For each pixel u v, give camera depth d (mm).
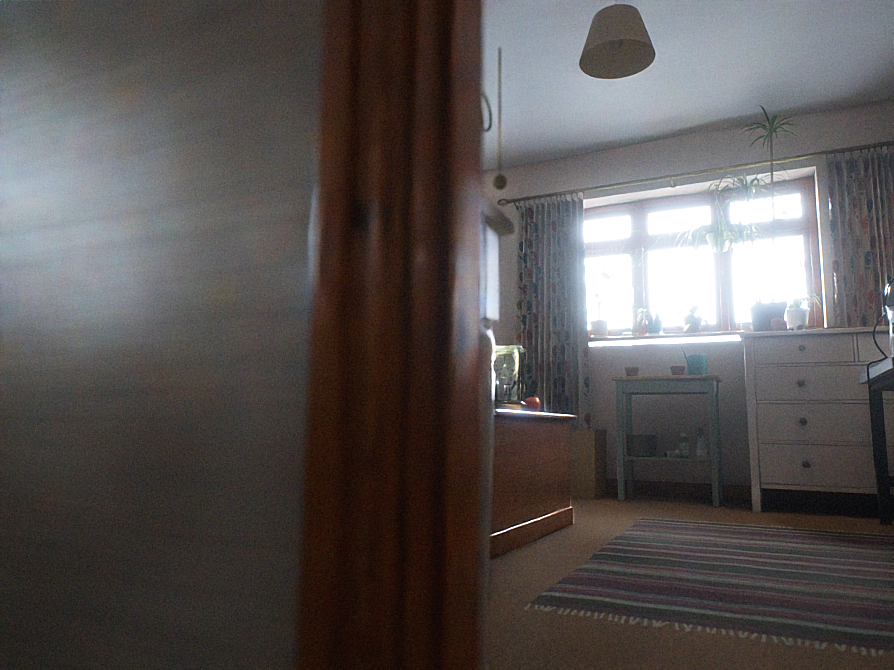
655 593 1705
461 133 522
